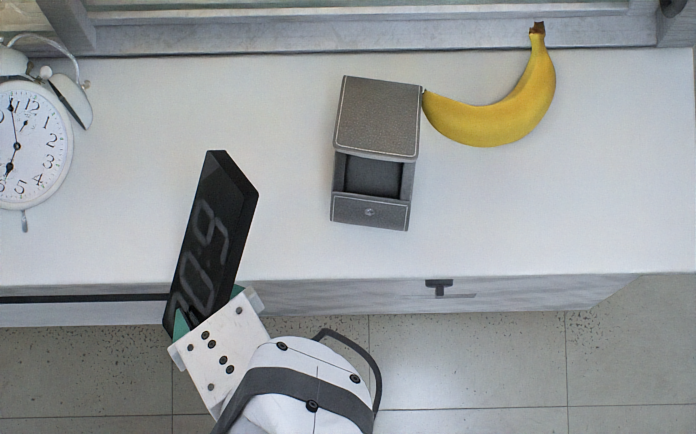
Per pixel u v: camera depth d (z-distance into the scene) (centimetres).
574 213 163.3
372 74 164.9
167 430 239.6
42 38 157.2
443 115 157.9
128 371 240.6
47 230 162.6
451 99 158.6
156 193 163.2
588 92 164.9
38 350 240.9
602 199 163.5
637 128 164.4
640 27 165.1
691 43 164.1
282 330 241.6
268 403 112.6
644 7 161.9
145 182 163.3
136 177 163.4
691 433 240.2
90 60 164.9
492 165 163.8
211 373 138.7
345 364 118.8
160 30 164.6
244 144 163.9
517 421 240.2
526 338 241.7
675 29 158.7
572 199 163.5
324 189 163.4
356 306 223.7
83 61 164.8
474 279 194.5
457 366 241.1
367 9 162.3
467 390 240.7
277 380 113.5
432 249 162.7
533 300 220.7
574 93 164.8
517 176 163.7
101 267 162.2
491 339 241.7
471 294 210.7
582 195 163.5
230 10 162.1
